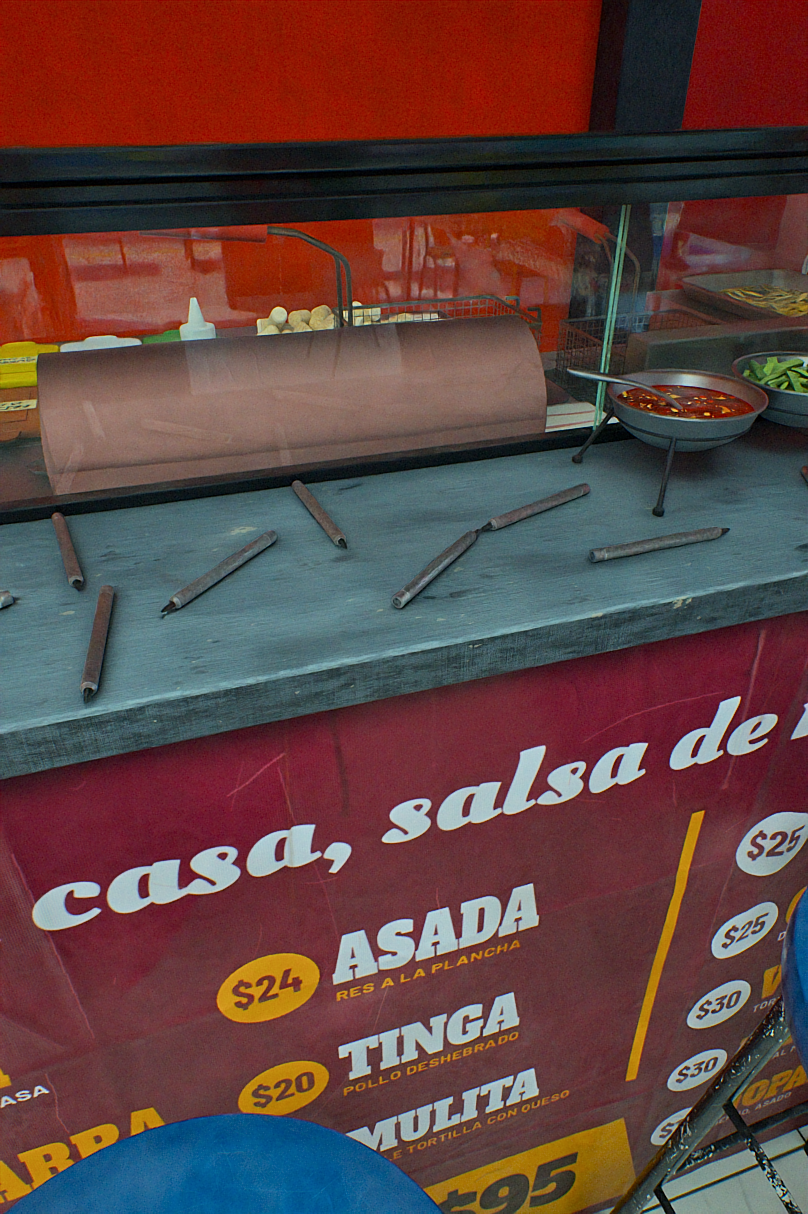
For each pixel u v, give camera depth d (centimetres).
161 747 48.7
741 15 212.4
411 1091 78.7
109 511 63.1
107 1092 64.1
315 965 64.0
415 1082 78.0
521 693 55.2
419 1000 71.0
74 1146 66.1
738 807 70.9
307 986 65.0
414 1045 74.5
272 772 52.6
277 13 189.0
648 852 70.0
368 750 53.9
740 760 67.4
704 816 70.2
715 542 58.5
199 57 189.8
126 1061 62.7
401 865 60.9
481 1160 91.3
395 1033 72.5
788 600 56.0
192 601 52.3
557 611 51.1
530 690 55.3
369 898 61.7
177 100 193.0
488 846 62.8
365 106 202.8
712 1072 98.0
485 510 63.0
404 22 195.7
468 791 58.9
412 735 54.4
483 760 57.7
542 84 209.6
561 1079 87.2
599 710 59.1
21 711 43.4
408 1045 74.2
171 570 55.6
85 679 44.1
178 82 191.3
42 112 188.2
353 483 67.3
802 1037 60.9
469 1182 93.2
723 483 66.9
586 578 54.4
